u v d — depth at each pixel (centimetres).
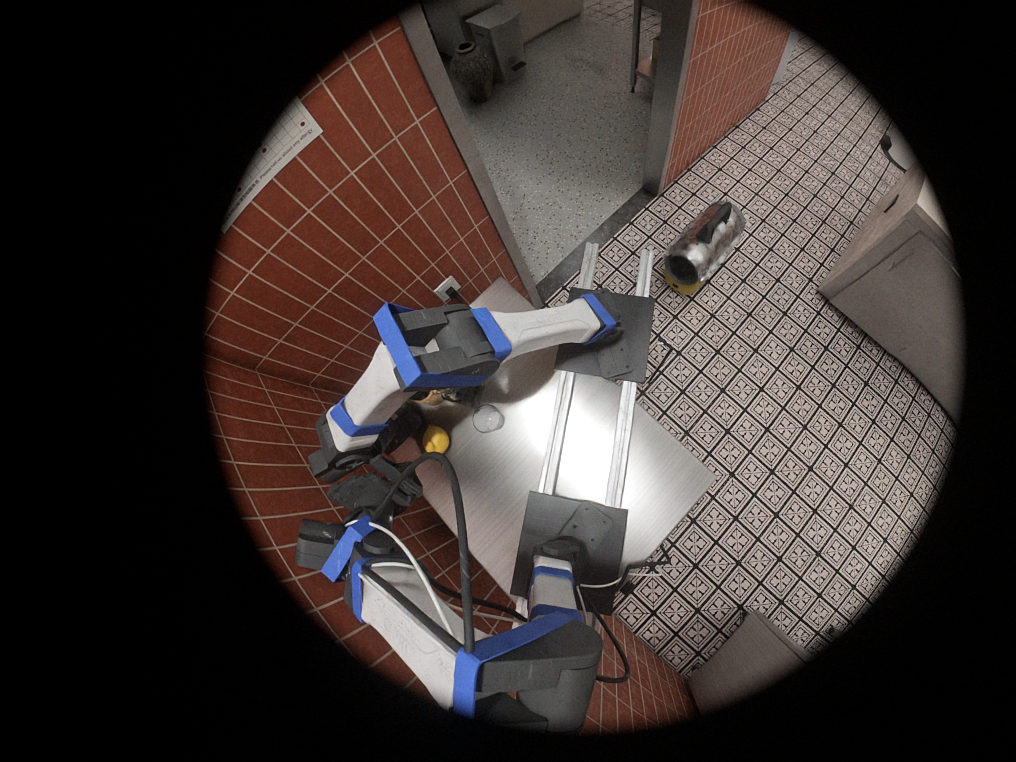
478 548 65.0
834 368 175.3
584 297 57.7
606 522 61.0
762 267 195.0
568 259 203.8
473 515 66.9
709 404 174.3
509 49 231.5
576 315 54.3
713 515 158.9
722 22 126.5
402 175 80.0
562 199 216.9
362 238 83.3
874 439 162.9
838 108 233.2
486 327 42.4
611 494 63.9
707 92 164.9
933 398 165.7
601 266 201.1
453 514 67.2
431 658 22.2
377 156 71.6
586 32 273.4
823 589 144.0
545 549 49.8
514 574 60.1
